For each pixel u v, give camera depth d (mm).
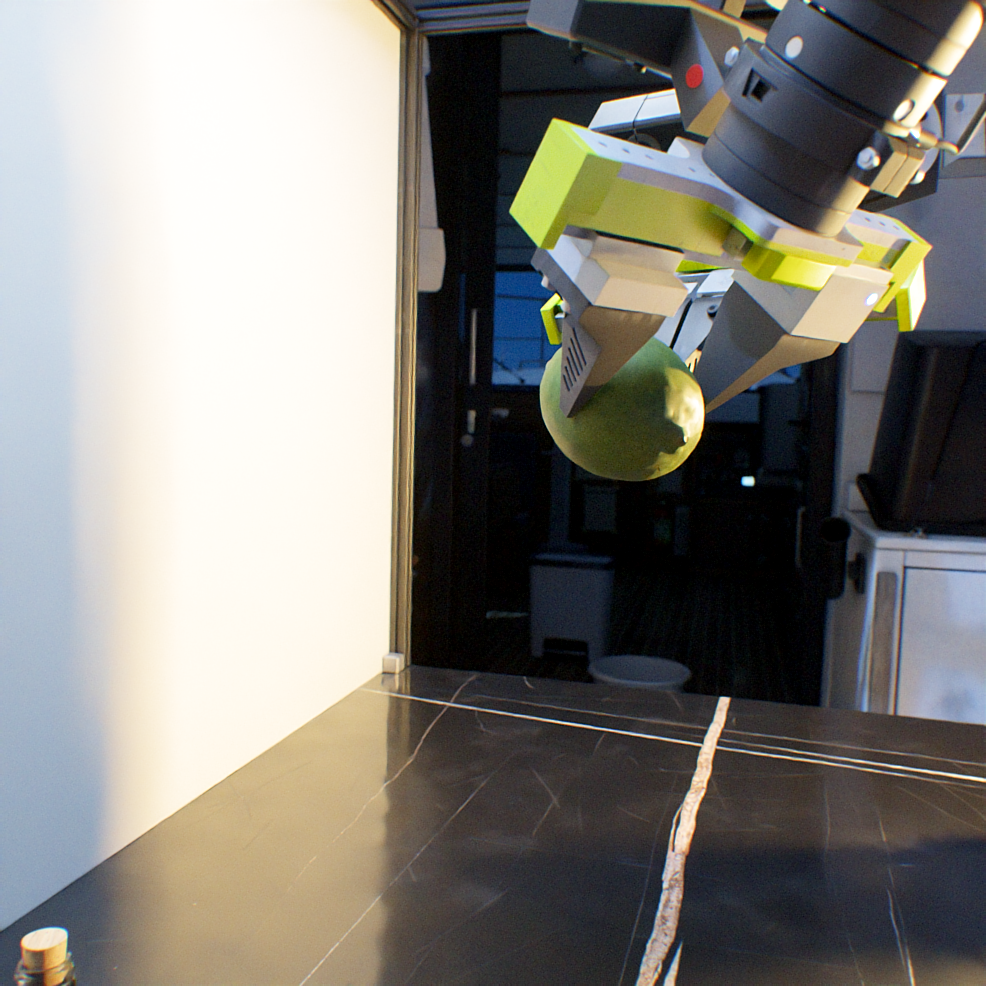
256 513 798
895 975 525
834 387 2156
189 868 623
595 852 661
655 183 306
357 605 1012
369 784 768
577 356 361
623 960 532
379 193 1013
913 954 546
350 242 949
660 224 319
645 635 4492
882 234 376
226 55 720
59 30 553
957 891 620
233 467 760
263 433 803
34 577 556
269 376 807
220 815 703
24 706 553
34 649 559
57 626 576
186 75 673
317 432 900
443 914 575
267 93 781
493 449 5663
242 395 767
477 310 2336
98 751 618
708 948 547
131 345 630
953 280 1964
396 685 1039
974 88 1926
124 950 529
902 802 761
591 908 587
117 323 615
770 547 5991
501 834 685
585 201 296
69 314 572
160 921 559
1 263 520
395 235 1062
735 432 6057
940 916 589
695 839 685
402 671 1093
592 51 356
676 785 783
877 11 286
